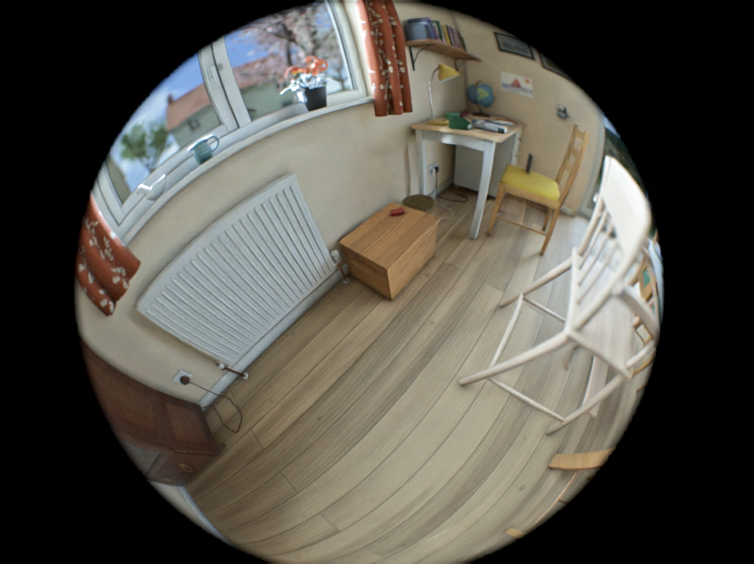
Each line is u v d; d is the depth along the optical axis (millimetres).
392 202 1220
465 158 1451
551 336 808
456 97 1157
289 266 889
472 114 1193
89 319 225
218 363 828
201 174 478
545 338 813
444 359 889
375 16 299
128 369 442
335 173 886
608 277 348
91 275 193
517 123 1029
